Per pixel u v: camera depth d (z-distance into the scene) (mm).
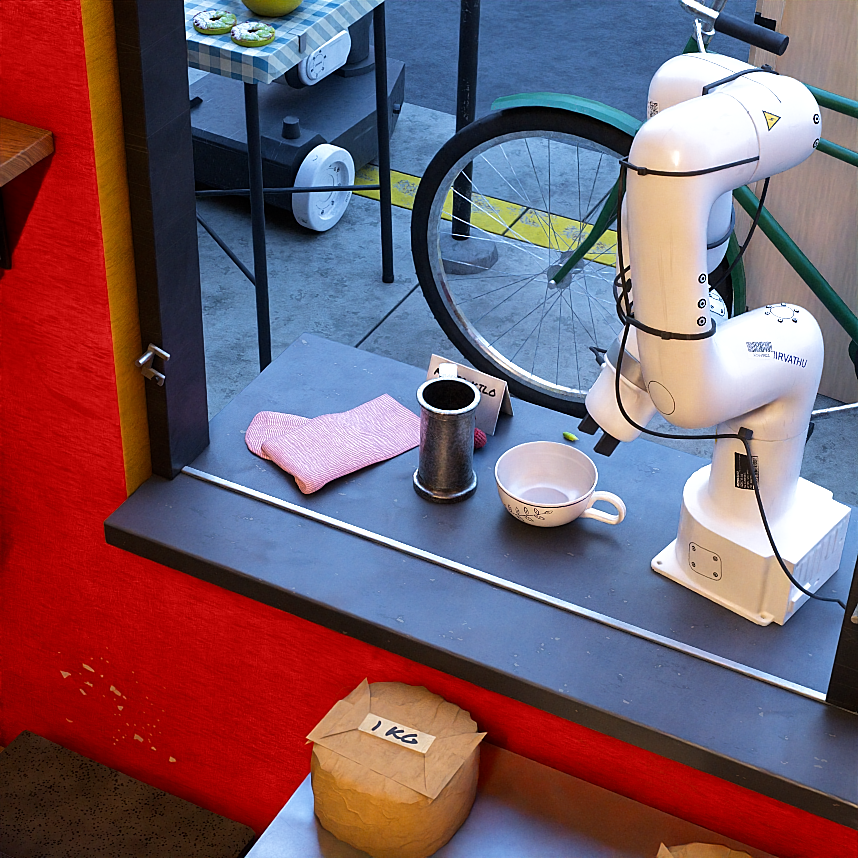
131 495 1768
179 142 1611
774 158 1447
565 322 3921
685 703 1557
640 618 1643
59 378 1722
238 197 4327
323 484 1773
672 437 1566
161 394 1727
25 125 1554
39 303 1679
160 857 1821
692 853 1534
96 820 1860
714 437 1566
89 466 1772
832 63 3336
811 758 1509
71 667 1971
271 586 1668
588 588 1674
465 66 3838
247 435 1846
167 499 1764
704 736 1526
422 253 3579
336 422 1850
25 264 1659
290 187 3873
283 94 4397
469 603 1653
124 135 1571
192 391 1770
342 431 1838
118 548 1819
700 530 1640
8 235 1649
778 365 1515
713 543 1634
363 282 4032
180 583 1802
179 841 1841
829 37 3313
